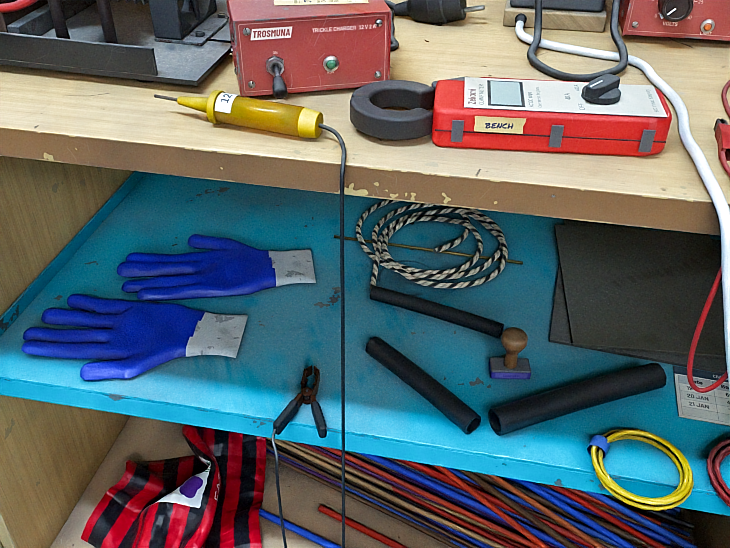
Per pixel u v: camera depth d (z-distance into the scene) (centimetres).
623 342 83.9
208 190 111.2
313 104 57.4
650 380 77.5
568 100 51.1
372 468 107.7
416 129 51.3
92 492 109.5
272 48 55.6
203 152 51.9
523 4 70.2
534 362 82.5
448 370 81.4
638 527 99.3
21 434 92.7
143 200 108.8
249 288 90.9
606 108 50.1
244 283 91.1
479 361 82.5
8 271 86.2
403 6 72.0
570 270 94.5
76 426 105.3
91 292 91.9
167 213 106.1
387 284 93.4
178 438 117.5
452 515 103.5
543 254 98.6
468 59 64.8
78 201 98.5
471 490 102.7
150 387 79.2
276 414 76.3
